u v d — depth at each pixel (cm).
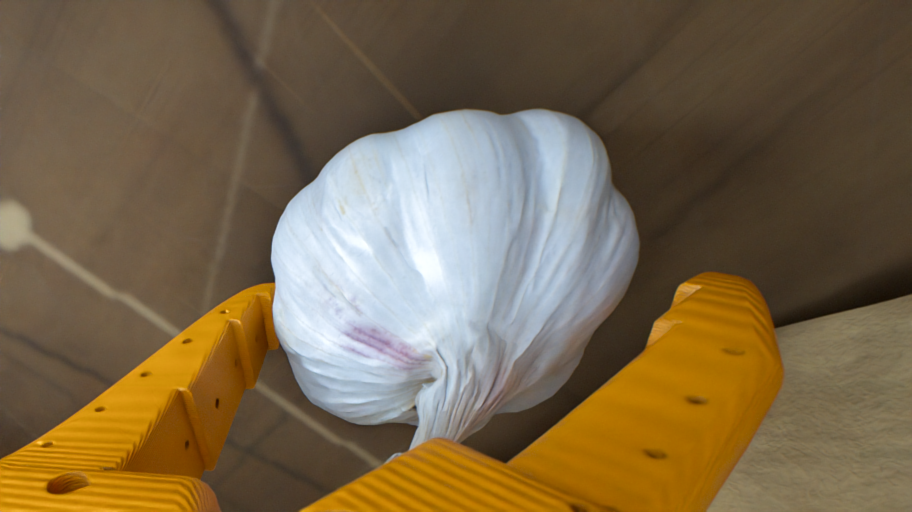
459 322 7.5
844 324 10.5
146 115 10.0
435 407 7.9
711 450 5.6
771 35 8.5
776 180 9.8
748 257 10.7
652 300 11.4
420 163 7.5
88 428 8.3
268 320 10.6
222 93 9.7
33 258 12.0
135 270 12.0
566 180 7.3
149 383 8.9
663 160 9.7
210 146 10.2
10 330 13.3
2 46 9.5
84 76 9.7
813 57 8.6
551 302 7.6
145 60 9.4
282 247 9.1
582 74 9.0
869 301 11.0
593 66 9.0
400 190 7.6
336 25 8.9
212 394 9.3
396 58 9.1
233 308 10.0
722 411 5.8
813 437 9.9
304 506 16.3
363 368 8.6
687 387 6.2
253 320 10.2
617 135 9.5
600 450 5.8
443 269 7.4
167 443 8.4
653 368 6.5
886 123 9.1
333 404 9.7
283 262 9.1
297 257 8.8
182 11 9.0
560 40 8.8
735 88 9.0
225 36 9.1
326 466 15.2
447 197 7.3
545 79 9.1
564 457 5.8
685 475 5.4
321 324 8.8
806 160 9.5
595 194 7.3
